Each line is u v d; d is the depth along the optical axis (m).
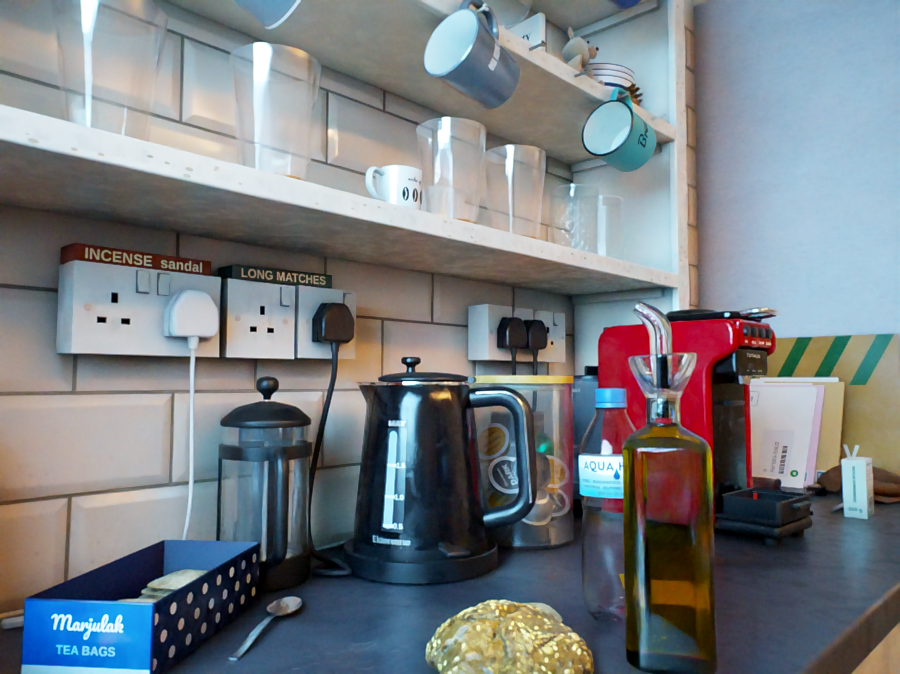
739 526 0.942
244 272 0.788
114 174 0.555
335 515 0.914
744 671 0.523
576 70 0.983
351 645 0.570
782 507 0.915
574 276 1.084
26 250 0.668
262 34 0.846
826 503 1.247
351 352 0.889
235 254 0.826
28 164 0.531
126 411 0.727
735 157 1.709
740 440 1.038
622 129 1.082
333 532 0.910
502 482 0.915
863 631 0.643
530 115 1.099
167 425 0.760
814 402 1.495
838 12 1.570
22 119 0.475
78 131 0.500
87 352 0.661
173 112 0.780
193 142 0.794
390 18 0.807
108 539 0.709
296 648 0.563
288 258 0.879
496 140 1.193
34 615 0.514
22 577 0.654
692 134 1.765
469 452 0.796
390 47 0.877
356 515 0.805
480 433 0.967
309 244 0.835
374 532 0.768
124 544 0.720
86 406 0.699
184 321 0.706
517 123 1.133
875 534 0.997
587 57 1.098
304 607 0.664
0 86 0.659
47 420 0.674
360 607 0.664
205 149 0.804
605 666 0.530
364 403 0.957
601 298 1.282
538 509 0.898
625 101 1.063
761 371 1.015
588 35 1.340
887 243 1.481
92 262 0.668
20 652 0.559
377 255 0.906
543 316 1.194
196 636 0.564
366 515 0.781
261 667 0.527
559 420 1.292
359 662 0.535
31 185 0.588
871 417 1.469
